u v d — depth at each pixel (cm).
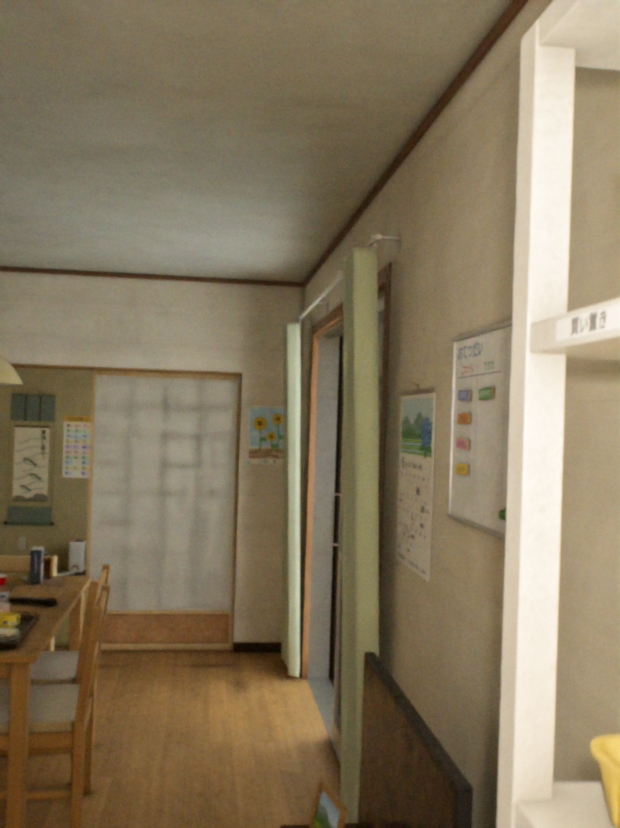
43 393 832.0
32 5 192.4
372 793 195.9
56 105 254.6
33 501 830.3
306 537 509.2
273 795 349.2
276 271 528.2
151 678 499.1
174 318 557.3
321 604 510.2
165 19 197.1
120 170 320.4
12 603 364.6
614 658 131.6
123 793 346.5
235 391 565.1
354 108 249.2
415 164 270.9
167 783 357.3
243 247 457.3
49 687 340.6
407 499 265.3
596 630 137.8
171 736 409.8
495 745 182.0
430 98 239.7
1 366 349.0
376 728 193.9
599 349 57.4
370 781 198.5
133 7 191.8
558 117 62.5
